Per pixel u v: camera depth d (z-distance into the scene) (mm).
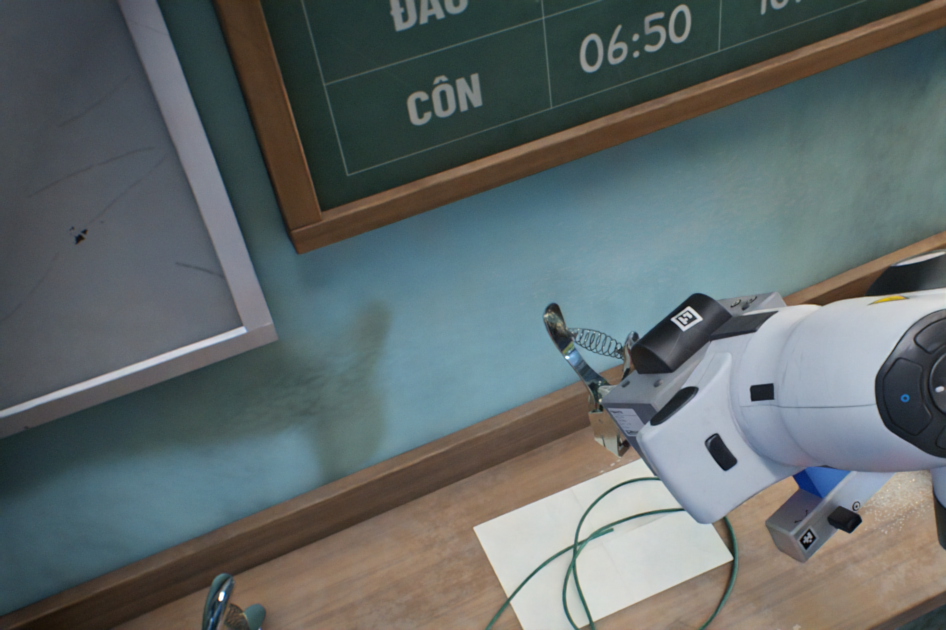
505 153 884
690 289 1112
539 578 1054
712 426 698
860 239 1185
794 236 1133
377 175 847
